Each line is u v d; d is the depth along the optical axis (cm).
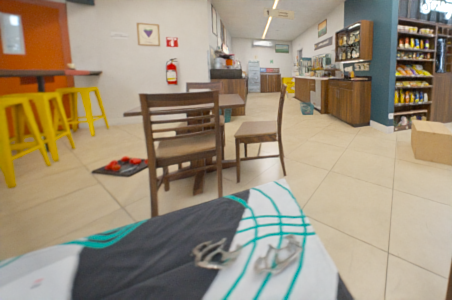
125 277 22.0
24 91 256.2
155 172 108.4
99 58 304.3
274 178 162.5
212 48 394.4
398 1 271.0
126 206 126.1
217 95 119.3
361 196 139.2
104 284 21.2
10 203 126.0
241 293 20.6
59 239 99.8
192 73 356.6
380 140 255.8
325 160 196.7
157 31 329.9
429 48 321.5
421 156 197.7
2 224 108.3
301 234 28.4
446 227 110.8
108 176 162.0
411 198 137.0
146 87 331.4
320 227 110.9
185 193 140.9
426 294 76.7
